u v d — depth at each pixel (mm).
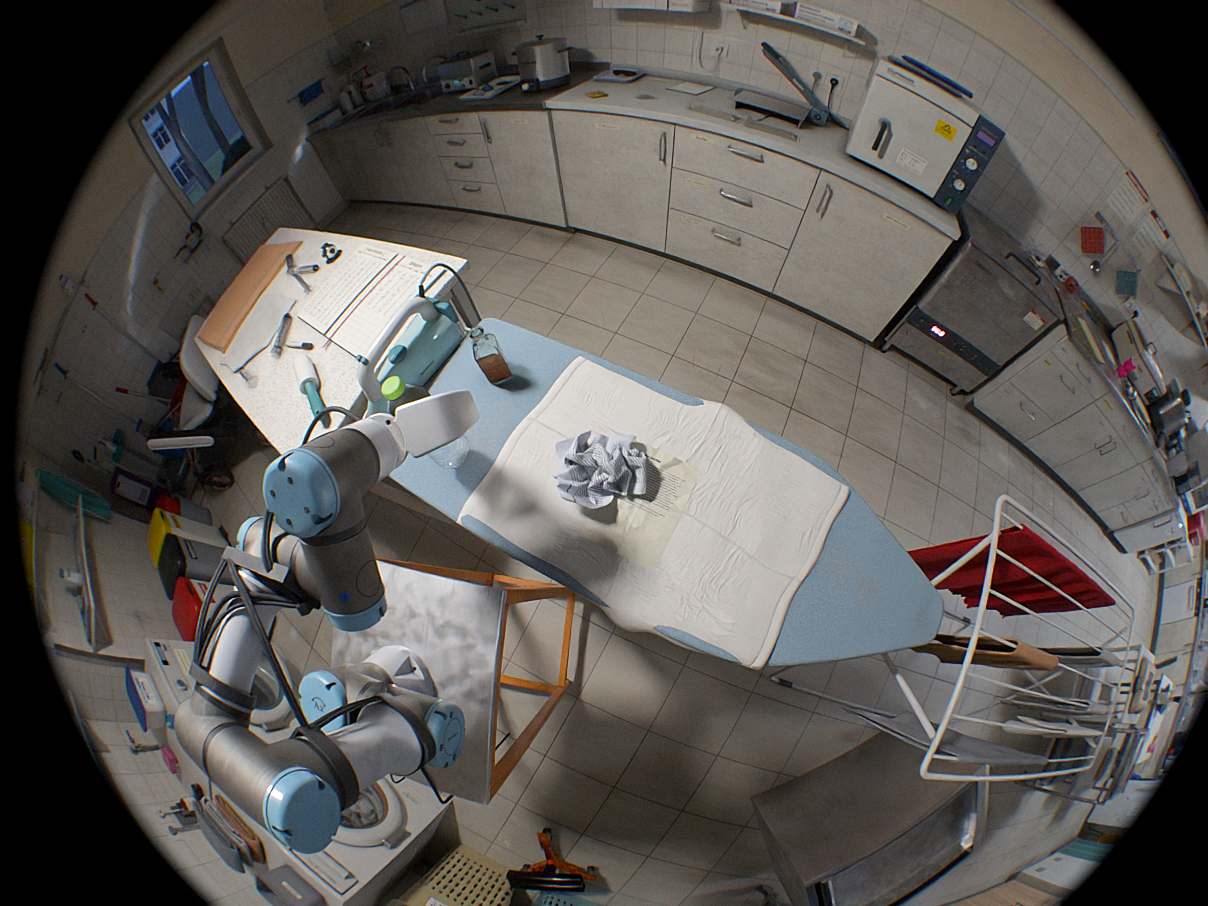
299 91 1128
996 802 821
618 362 1709
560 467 599
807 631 511
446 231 2094
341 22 819
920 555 849
